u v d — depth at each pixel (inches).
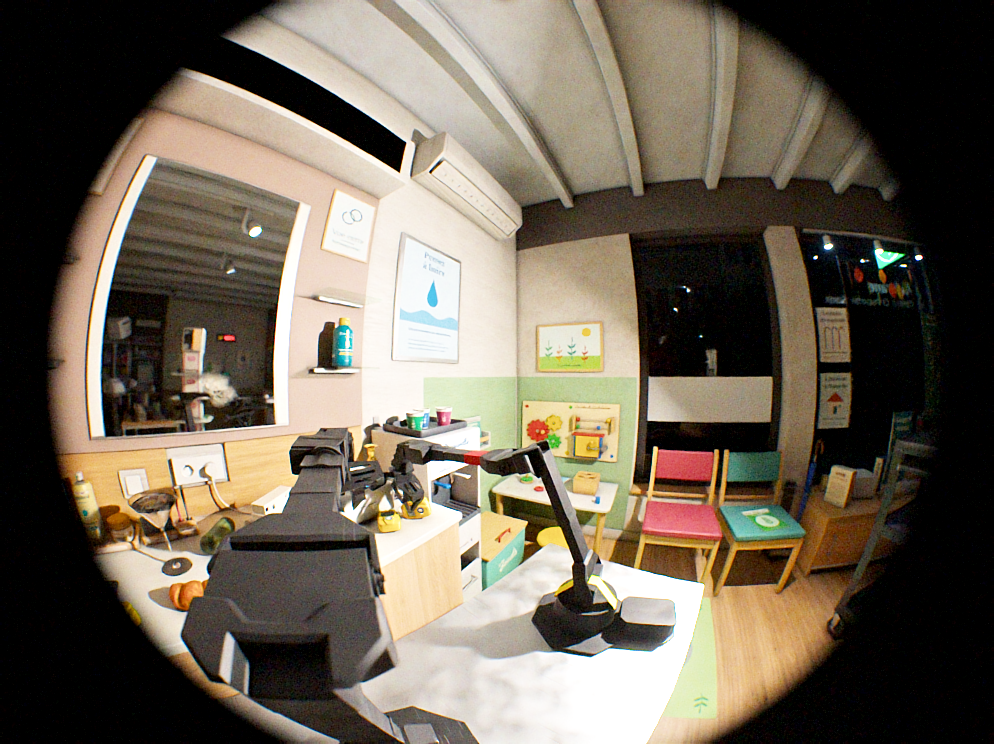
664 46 21.59
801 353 46.99
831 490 34.86
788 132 28.62
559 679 10.71
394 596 20.34
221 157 17.15
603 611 14.68
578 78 34.04
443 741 4.91
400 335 46.59
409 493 24.67
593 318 76.17
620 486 70.72
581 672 11.10
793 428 47.53
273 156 22.94
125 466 11.52
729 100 26.30
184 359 18.02
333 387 35.11
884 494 15.20
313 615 2.96
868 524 22.92
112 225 8.69
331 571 4.08
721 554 51.13
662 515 51.98
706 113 34.62
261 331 25.82
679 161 53.48
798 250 45.47
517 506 86.43
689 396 67.59
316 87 19.45
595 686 9.66
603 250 74.38
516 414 87.54
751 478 49.06
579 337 77.46
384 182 35.30
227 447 22.27
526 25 22.57
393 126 40.36
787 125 26.89
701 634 28.39
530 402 84.64
